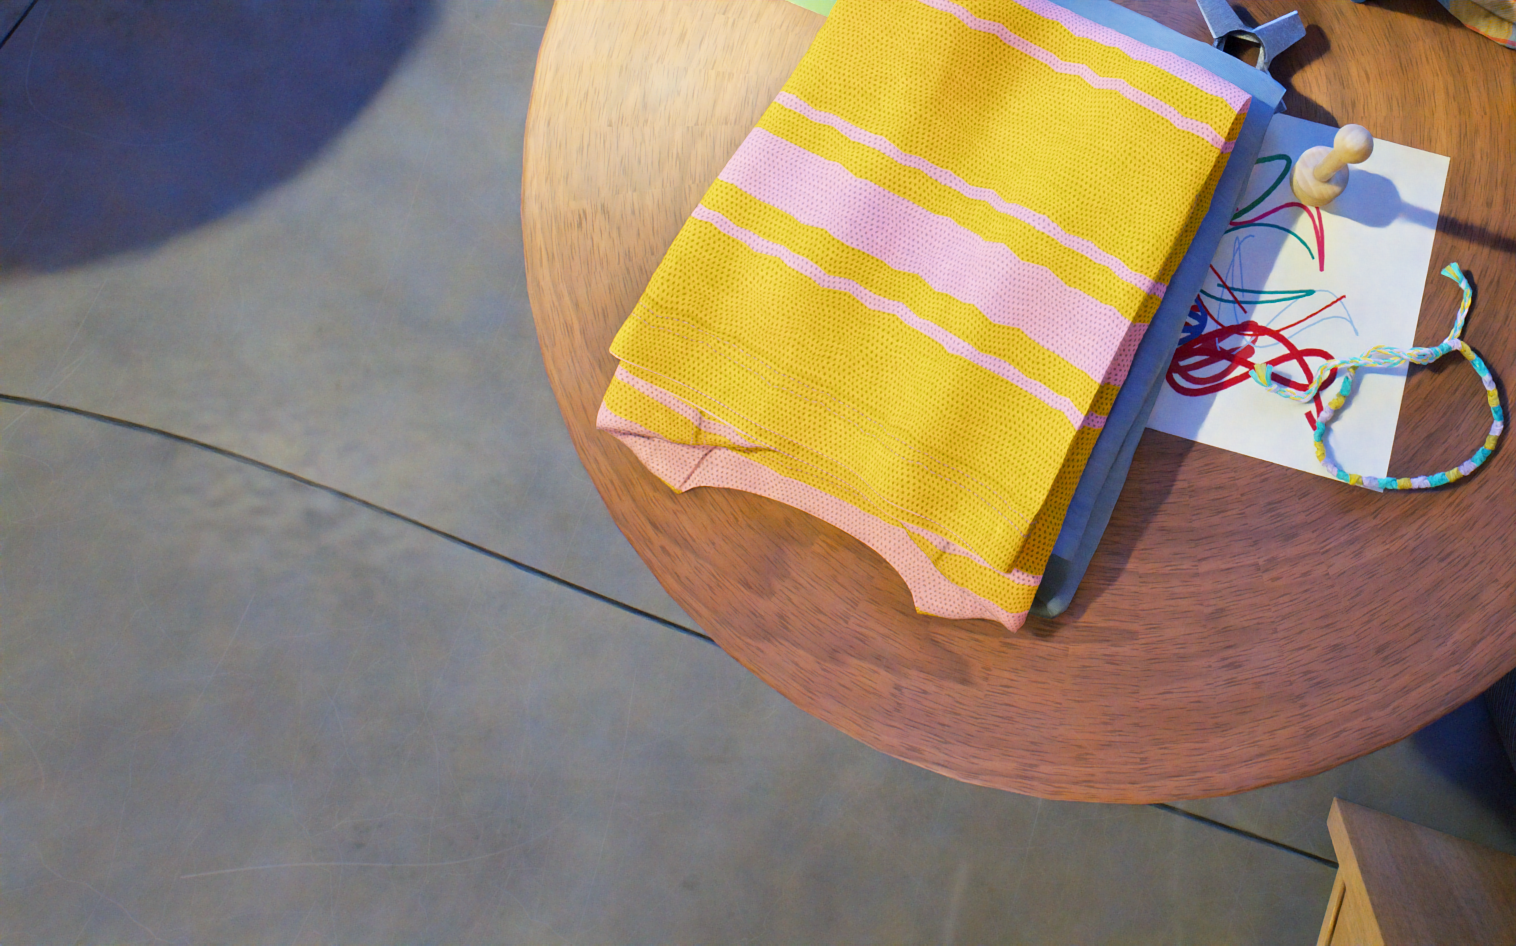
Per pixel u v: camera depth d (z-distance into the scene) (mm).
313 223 1004
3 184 1009
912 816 901
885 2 453
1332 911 812
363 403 968
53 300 985
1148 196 438
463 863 888
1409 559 444
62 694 918
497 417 968
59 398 967
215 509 946
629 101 482
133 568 936
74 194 1007
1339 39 493
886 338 435
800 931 880
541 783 901
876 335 435
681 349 430
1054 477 412
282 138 1021
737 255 436
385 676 918
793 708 918
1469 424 457
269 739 908
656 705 917
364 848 891
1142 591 440
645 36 489
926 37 452
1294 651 436
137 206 1005
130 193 1007
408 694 915
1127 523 446
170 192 1008
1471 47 494
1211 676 433
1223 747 427
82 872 894
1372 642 437
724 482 443
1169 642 436
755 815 899
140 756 907
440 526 946
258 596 931
